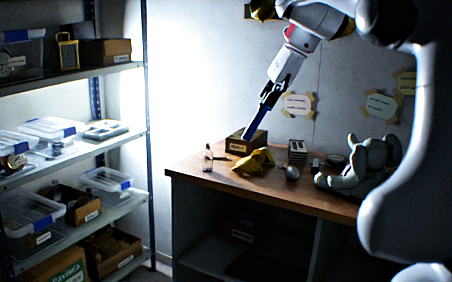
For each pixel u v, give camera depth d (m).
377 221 0.494
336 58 1.441
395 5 0.504
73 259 1.847
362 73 1.401
